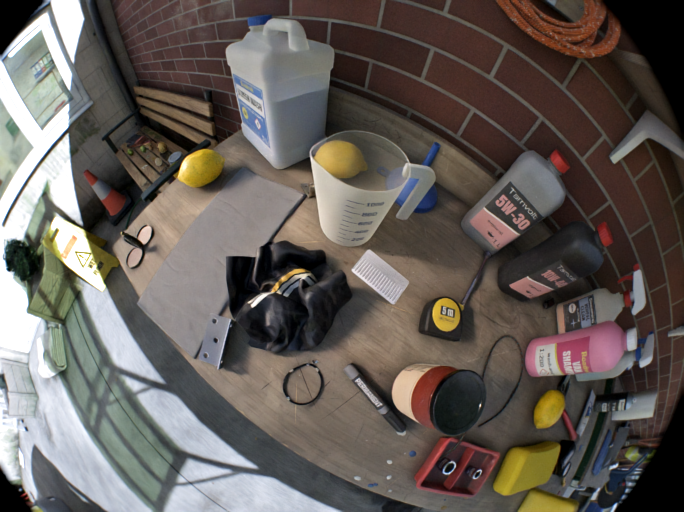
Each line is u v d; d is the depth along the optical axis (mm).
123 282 1126
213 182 400
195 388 951
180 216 366
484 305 336
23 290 618
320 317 280
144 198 663
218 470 768
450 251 372
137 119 1085
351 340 306
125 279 1136
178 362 993
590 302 229
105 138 882
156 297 303
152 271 321
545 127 192
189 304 305
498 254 380
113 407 790
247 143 448
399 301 331
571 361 179
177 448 782
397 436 251
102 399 788
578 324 254
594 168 149
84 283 1076
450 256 368
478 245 384
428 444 243
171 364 983
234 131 824
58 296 826
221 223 362
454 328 286
